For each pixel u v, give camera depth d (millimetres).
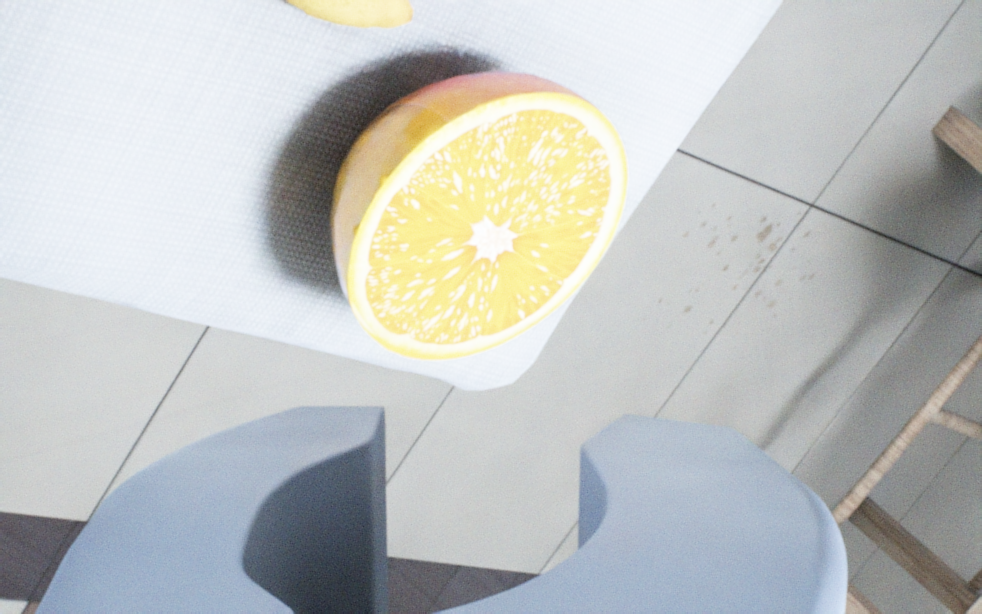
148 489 181
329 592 199
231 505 176
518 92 397
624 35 458
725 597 157
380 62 421
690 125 492
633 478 187
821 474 2214
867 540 2392
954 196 1978
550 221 427
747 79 1670
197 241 425
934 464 2356
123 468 1560
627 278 1764
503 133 400
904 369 2159
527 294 440
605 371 1842
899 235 1969
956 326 2160
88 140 392
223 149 413
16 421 1460
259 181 424
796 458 2157
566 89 408
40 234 400
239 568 162
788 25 1652
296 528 189
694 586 159
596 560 164
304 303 457
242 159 418
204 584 159
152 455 1569
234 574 161
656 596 157
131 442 1545
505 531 1930
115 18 376
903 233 1971
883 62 1761
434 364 501
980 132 1836
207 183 416
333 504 197
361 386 1657
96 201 403
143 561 163
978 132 1837
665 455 200
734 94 1673
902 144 1865
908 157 1885
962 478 2425
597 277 1738
